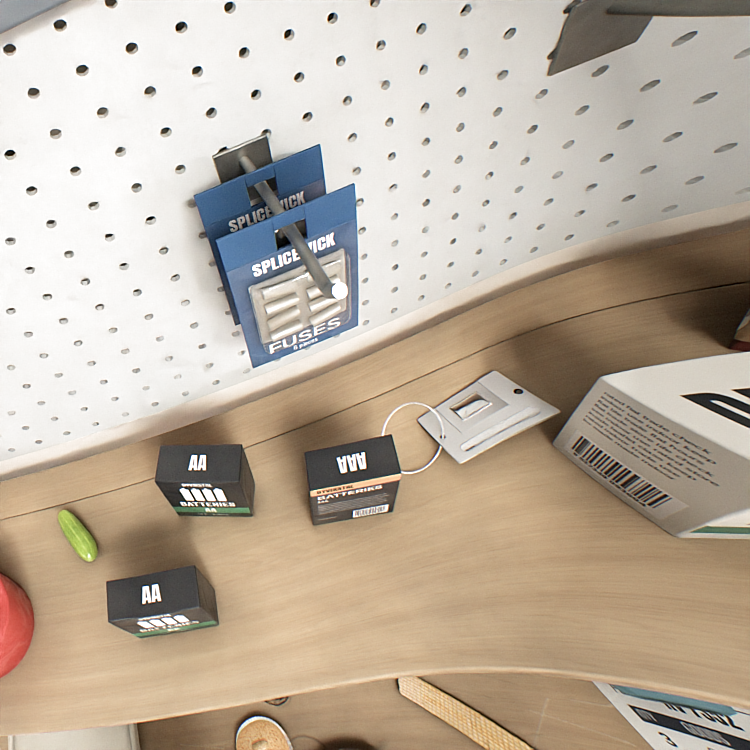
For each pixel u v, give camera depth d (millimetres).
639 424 245
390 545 319
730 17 235
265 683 300
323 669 289
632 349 323
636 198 305
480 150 277
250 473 387
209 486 361
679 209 314
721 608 250
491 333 375
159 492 444
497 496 303
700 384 236
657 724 504
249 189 293
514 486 302
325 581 327
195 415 504
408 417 373
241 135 273
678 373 241
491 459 319
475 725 525
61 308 351
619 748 502
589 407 266
